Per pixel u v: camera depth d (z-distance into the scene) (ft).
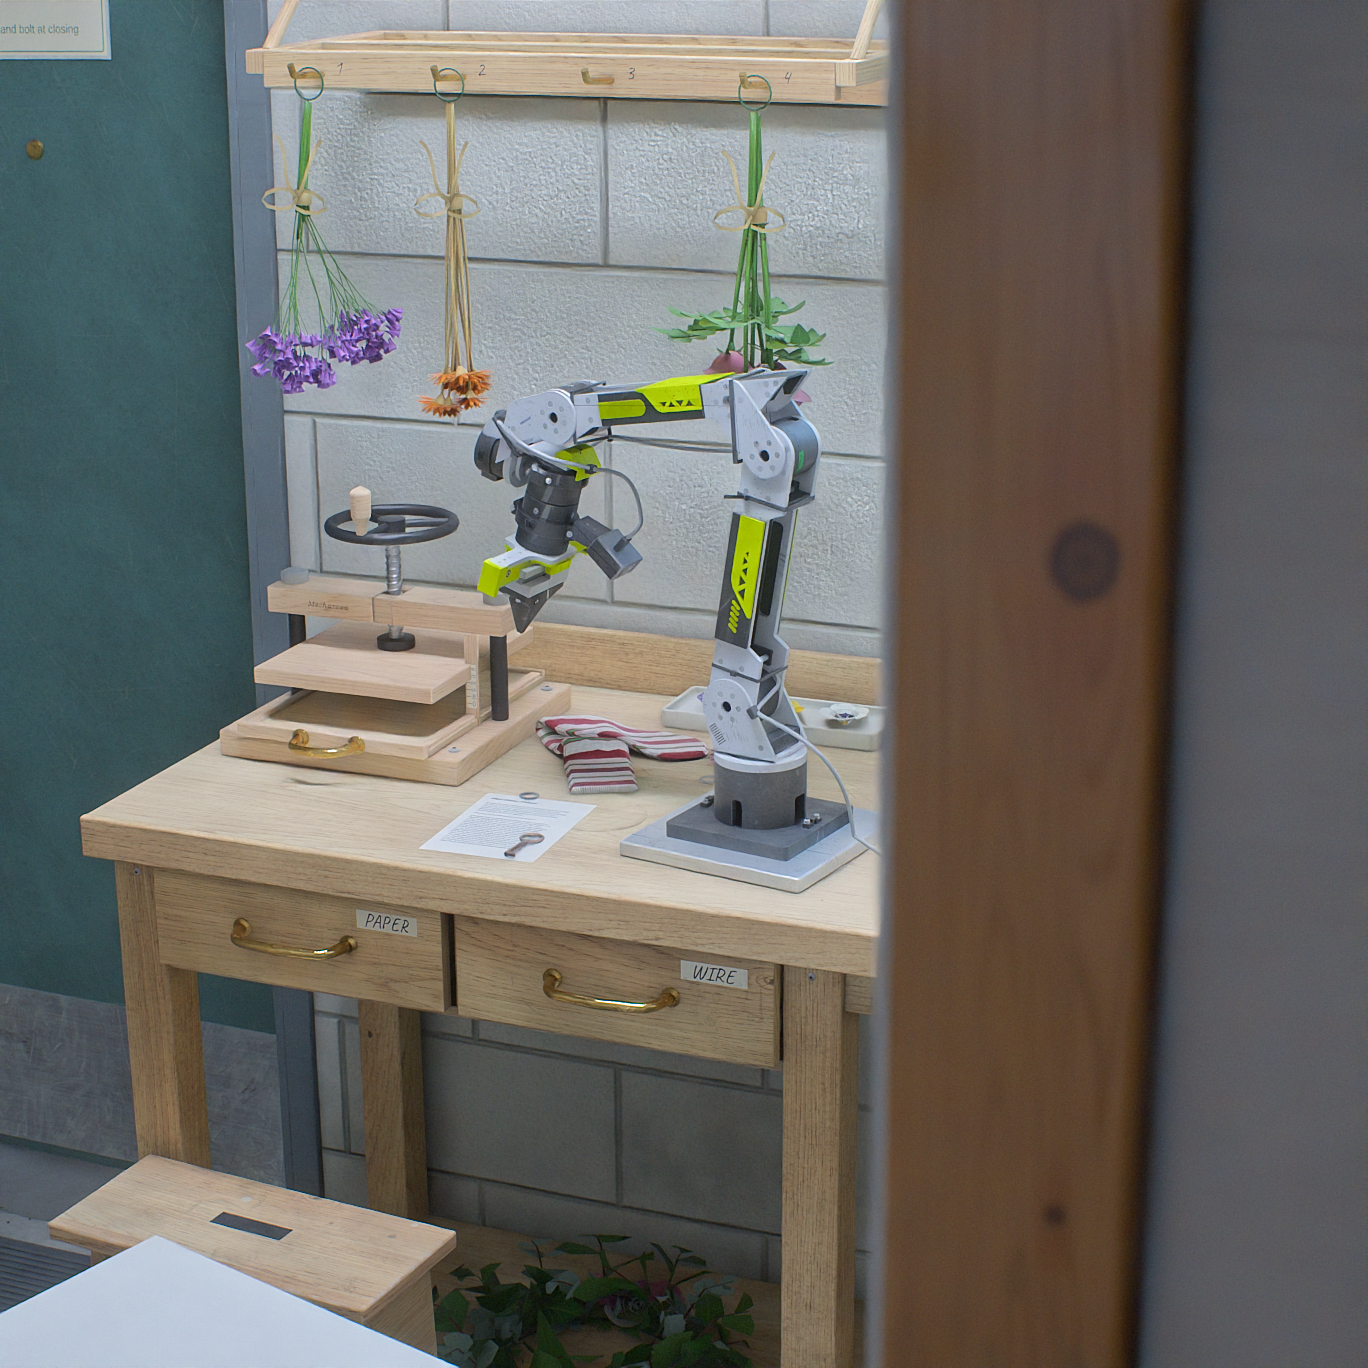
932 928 2.253
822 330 10.246
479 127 10.560
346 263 10.948
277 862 9.307
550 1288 10.956
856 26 9.871
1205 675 2.154
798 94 8.994
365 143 10.769
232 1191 9.736
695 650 10.749
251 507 11.389
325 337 9.950
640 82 9.197
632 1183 11.619
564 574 9.570
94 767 12.753
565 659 10.985
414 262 10.829
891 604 2.242
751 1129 11.317
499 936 9.134
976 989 2.252
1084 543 2.112
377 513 10.420
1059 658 2.146
